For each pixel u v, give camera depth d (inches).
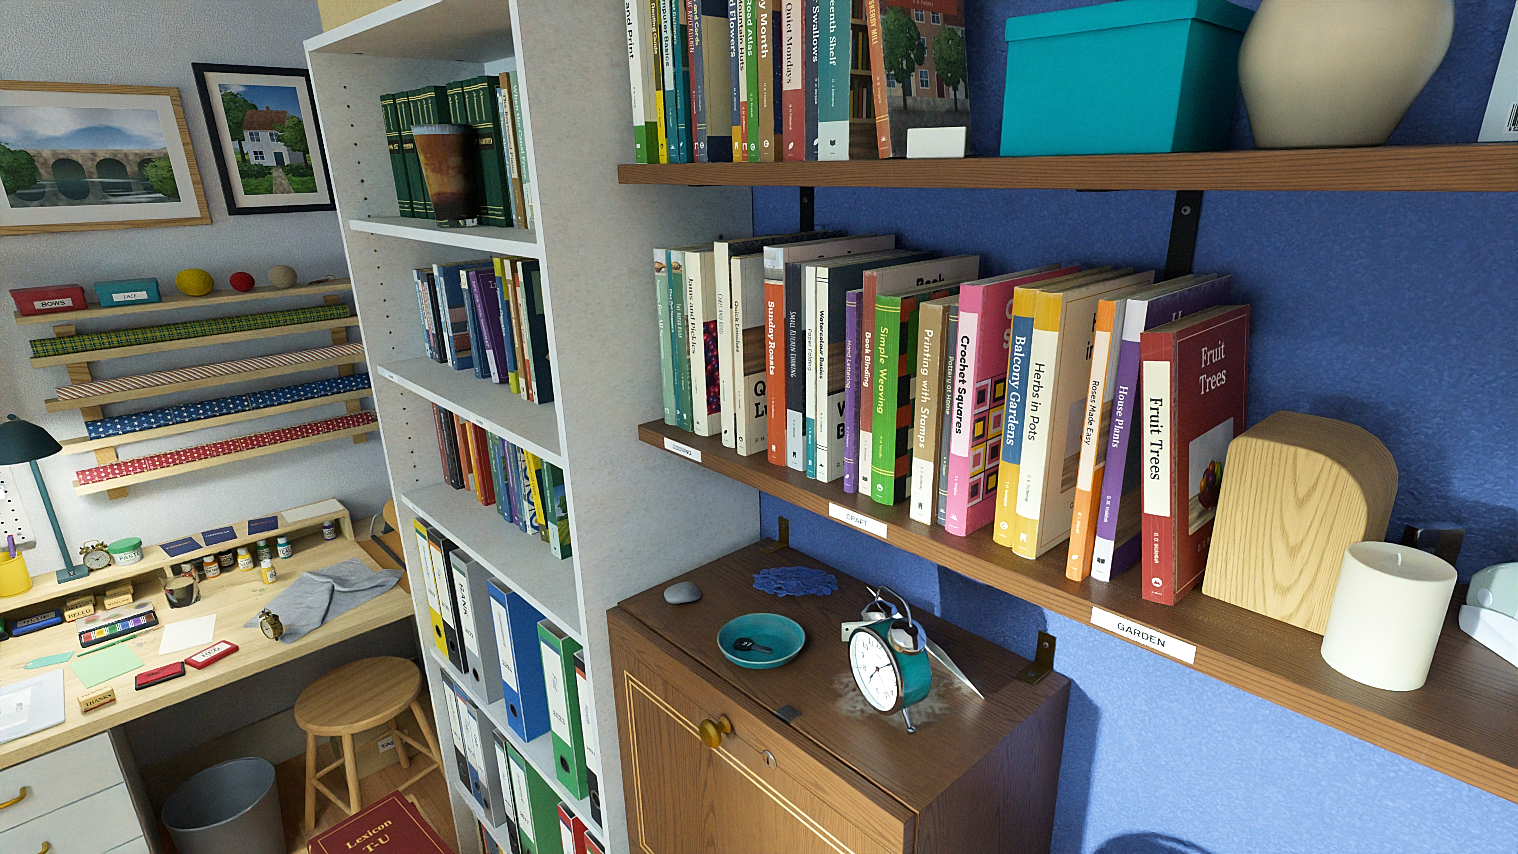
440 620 68.40
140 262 81.99
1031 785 36.31
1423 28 18.52
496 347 55.61
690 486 46.50
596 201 38.18
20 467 79.55
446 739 74.50
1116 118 22.59
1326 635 21.52
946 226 35.84
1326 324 26.17
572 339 39.03
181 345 82.33
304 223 90.87
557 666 50.69
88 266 79.41
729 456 37.13
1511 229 22.50
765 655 38.51
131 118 78.72
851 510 31.37
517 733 60.02
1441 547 24.00
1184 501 23.82
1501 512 24.11
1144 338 22.68
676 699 39.68
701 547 48.26
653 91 36.56
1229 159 18.94
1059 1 29.94
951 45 29.91
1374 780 28.43
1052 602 25.51
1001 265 34.28
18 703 67.87
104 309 76.52
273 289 86.92
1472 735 18.77
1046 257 32.69
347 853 60.58
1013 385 26.31
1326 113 19.77
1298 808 30.60
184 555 85.02
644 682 41.87
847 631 39.57
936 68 29.43
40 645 76.71
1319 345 26.45
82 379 80.70
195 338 82.98
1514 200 22.32
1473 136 22.62
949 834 31.63
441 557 63.76
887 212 38.06
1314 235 25.84
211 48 81.89
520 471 56.86
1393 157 16.77
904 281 30.66
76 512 83.27
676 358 40.12
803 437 34.69
